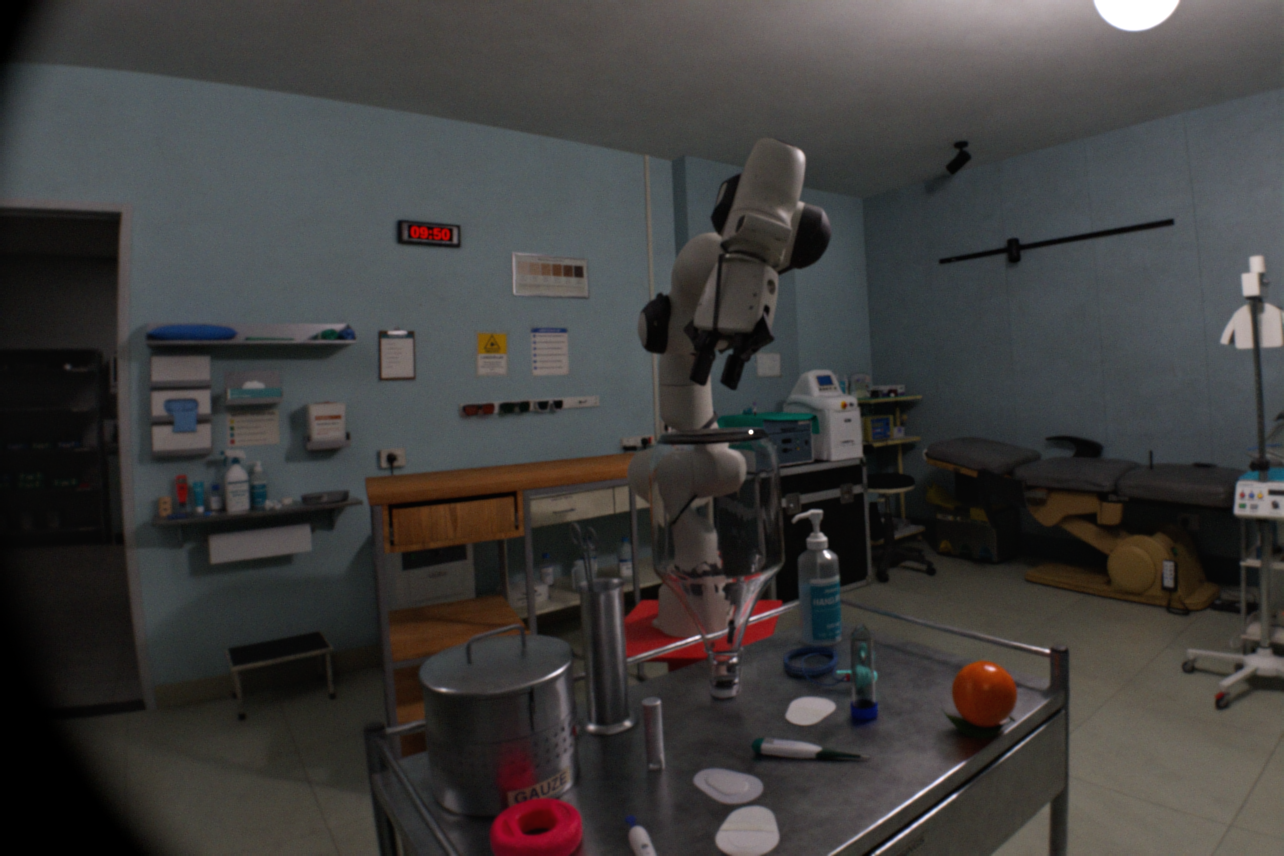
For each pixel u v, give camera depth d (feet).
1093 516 12.605
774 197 3.081
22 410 16.922
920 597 12.686
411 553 9.522
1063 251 14.459
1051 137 14.012
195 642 8.658
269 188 9.727
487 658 2.391
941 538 15.479
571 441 12.663
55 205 7.877
